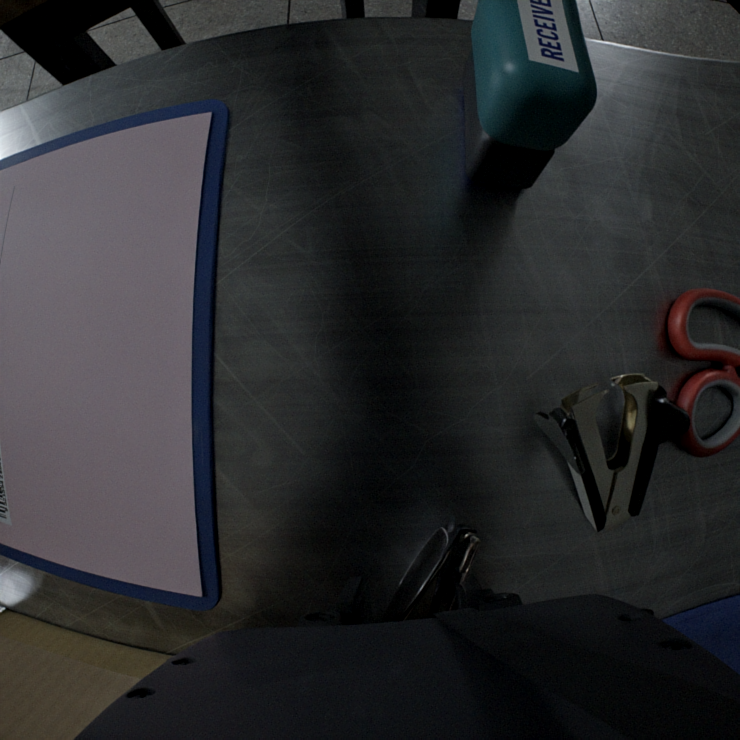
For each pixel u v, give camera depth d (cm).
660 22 98.7
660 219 16.6
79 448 17.9
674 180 16.4
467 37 16.8
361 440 17.6
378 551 17.7
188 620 18.2
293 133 17.4
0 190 18.0
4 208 17.9
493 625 7.2
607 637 5.7
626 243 16.8
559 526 17.2
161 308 17.5
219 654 7.5
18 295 17.9
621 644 5.3
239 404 17.8
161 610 18.3
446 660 6.2
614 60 16.4
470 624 7.7
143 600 18.3
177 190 17.4
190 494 17.7
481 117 12.4
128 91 17.8
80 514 18.0
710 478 16.7
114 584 18.1
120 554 17.9
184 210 17.4
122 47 109.1
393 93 17.1
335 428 17.6
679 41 98.5
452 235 17.2
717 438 15.8
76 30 23.8
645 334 16.8
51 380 17.9
